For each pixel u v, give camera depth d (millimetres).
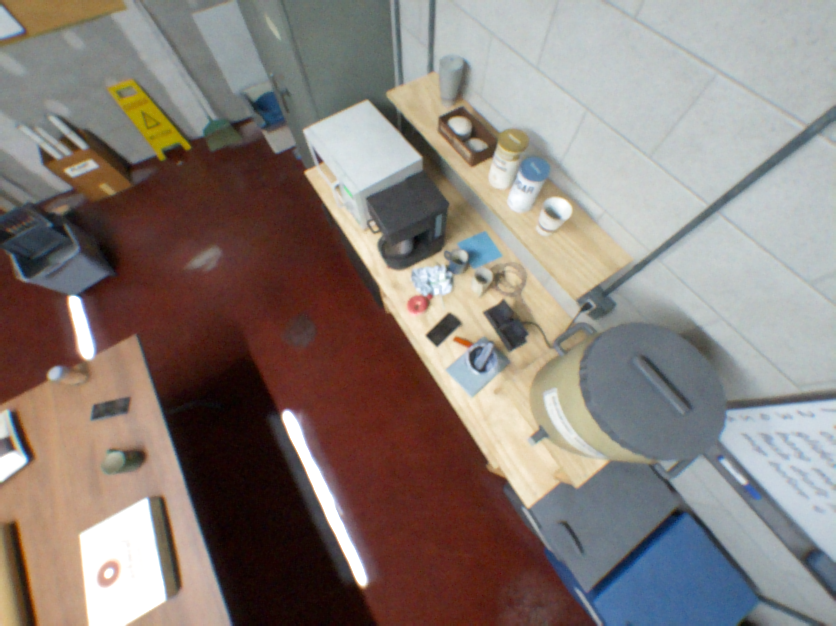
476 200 1582
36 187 2745
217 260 2574
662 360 745
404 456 1998
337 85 1520
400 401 2128
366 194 1391
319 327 2340
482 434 1216
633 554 1292
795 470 864
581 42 793
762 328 769
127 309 2415
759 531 1098
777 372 790
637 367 725
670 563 1229
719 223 735
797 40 512
